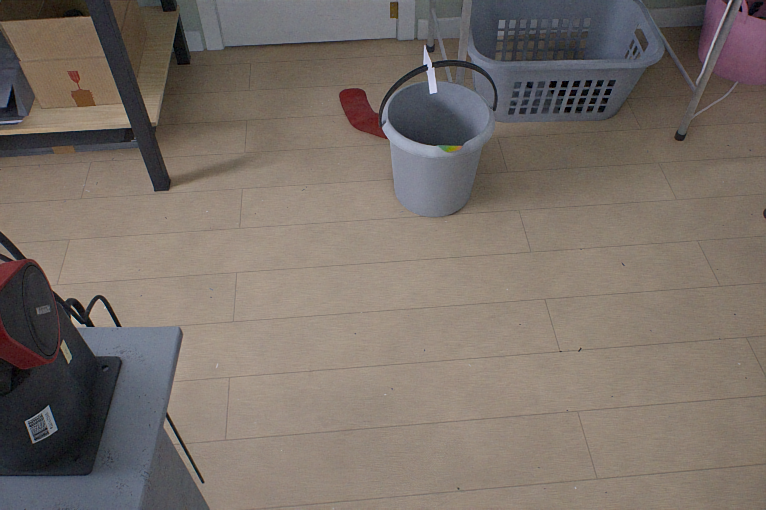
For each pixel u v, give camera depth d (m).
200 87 2.219
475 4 2.103
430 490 1.369
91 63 1.745
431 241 1.793
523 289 1.692
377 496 1.362
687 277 1.716
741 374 1.538
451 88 1.789
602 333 1.609
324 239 1.798
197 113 2.133
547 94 2.188
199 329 1.617
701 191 1.912
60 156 2.006
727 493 1.365
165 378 0.505
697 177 1.948
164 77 1.928
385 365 1.554
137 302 1.667
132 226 1.828
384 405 1.490
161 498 0.587
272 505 1.350
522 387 1.518
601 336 1.604
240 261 1.750
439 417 1.471
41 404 0.423
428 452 1.421
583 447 1.427
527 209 1.867
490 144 2.039
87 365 0.489
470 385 1.521
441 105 1.833
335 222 1.837
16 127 1.788
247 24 2.290
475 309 1.653
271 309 1.654
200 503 0.711
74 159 1.998
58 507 0.445
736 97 2.184
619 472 1.393
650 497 1.360
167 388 0.502
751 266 1.739
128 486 0.453
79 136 2.017
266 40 2.342
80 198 1.895
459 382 1.526
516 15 2.150
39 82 1.772
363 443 1.433
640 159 1.996
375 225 1.830
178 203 1.883
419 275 1.721
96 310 1.652
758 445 1.430
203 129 2.084
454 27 2.365
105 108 1.838
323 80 2.242
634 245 1.784
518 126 2.092
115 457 0.466
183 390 1.513
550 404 1.491
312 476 1.388
